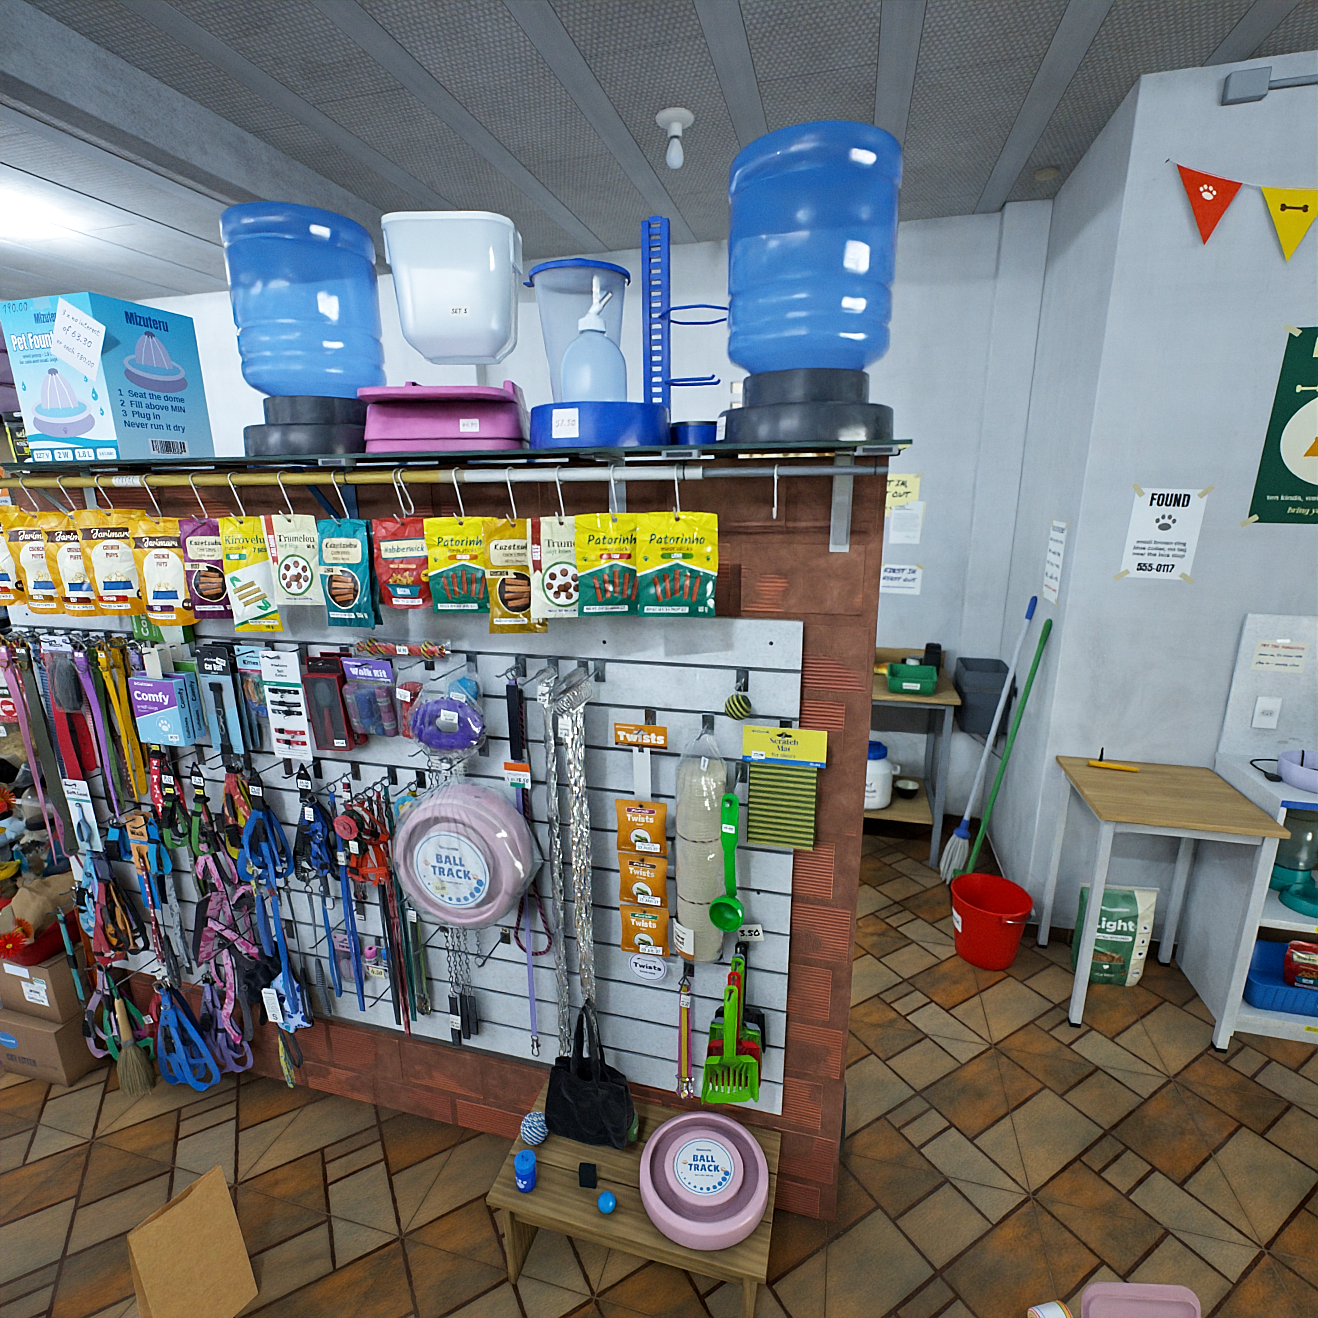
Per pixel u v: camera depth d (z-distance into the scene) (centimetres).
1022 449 319.2
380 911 168.5
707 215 309.6
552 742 146.5
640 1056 169.2
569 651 147.6
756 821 141.7
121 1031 198.3
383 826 157.2
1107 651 246.2
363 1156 190.0
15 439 213.3
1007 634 331.1
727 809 130.1
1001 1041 227.0
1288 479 220.1
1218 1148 189.8
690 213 307.1
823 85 209.8
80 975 214.5
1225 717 240.0
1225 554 229.7
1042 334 299.6
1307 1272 159.9
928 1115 200.6
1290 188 202.0
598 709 149.1
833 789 143.8
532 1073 185.7
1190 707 243.5
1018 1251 164.9
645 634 142.0
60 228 316.5
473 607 133.1
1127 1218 172.0
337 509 159.2
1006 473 323.3
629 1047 169.4
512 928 170.5
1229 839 206.3
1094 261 237.9
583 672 144.7
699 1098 172.7
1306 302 208.7
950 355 326.8
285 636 166.7
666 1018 164.3
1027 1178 182.1
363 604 137.0
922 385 333.0
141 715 168.2
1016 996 246.8
